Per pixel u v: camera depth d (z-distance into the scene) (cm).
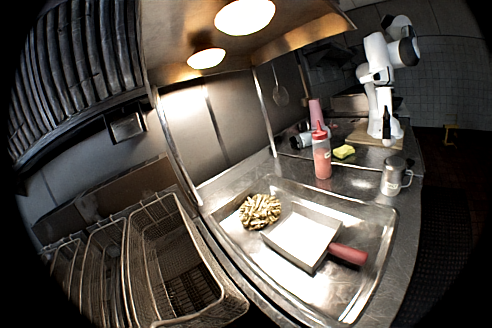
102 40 19.4
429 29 78.8
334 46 99.4
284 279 22.7
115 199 27.1
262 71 88.4
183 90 59.4
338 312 10.5
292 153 76.0
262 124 90.3
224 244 31.4
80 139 29.4
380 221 25.8
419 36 103.5
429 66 111.3
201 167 66.8
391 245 15.5
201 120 66.0
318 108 85.5
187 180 47.1
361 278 15.6
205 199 53.8
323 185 43.8
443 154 90.2
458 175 49.0
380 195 29.4
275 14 30.4
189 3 17.7
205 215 44.3
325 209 40.1
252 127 85.5
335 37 185.1
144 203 30.6
